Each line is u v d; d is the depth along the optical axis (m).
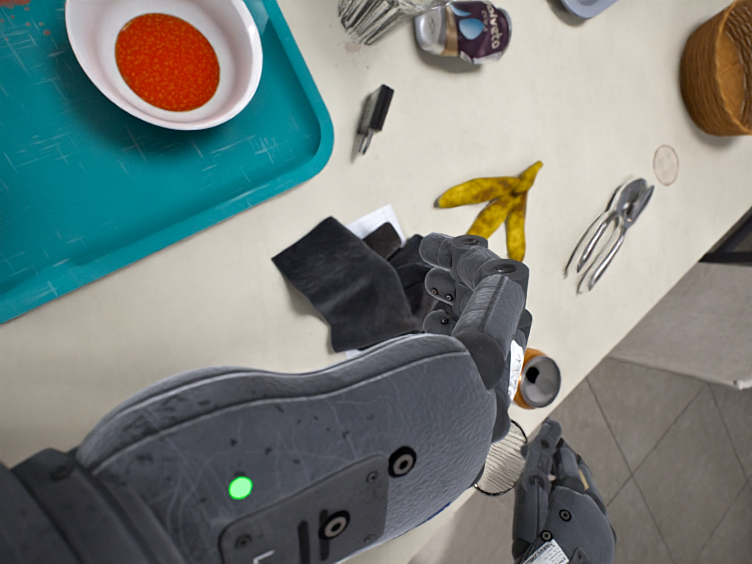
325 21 0.504
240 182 0.460
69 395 0.407
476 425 0.130
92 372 0.414
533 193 0.644
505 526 0.803
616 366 1.845
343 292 0.474
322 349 0.510
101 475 0.090
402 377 0.117
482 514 0.847
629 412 1.885
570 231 0.677
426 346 0.124
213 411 0.097
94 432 0.096
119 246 0.406
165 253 0.438
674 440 2.019
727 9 0.729
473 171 0.597
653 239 0.762
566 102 0.668
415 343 0.125
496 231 0.616
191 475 0.092
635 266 0.743
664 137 0.768
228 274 0.464
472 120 0.594
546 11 0.647
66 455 0.094
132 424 0.094
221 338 0.462
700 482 2.108
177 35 0.423
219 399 0.099
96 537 0.080
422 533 0.573
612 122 0.712
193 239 0.449
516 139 0.628
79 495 0.084
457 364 0.124
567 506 0.346
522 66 0.630
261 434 0.098
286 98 0.481
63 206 0.399
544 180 0.652
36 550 0.074
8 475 0.084
